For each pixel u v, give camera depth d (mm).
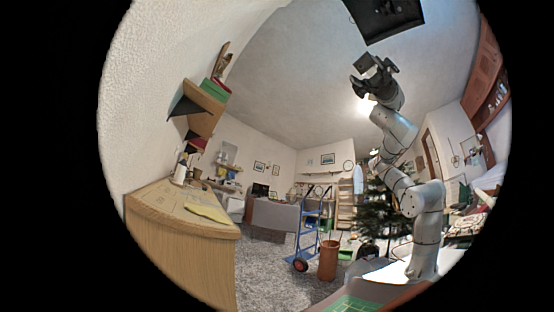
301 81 1533
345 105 1843
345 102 1784
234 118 2500
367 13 286
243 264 411
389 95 256
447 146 1035
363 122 2195
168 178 322
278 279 326
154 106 150
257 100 1932
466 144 651
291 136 3016
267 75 1478
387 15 259
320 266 456
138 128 86
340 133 2655
